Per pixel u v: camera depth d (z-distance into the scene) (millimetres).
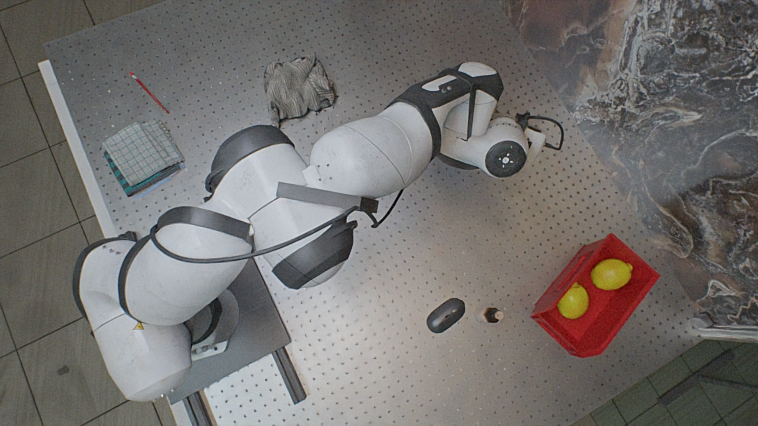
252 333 950
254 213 475
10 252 1744
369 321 1011
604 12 936
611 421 1760
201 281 456
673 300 1079
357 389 973
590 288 1061
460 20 1241
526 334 1031
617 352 1037
